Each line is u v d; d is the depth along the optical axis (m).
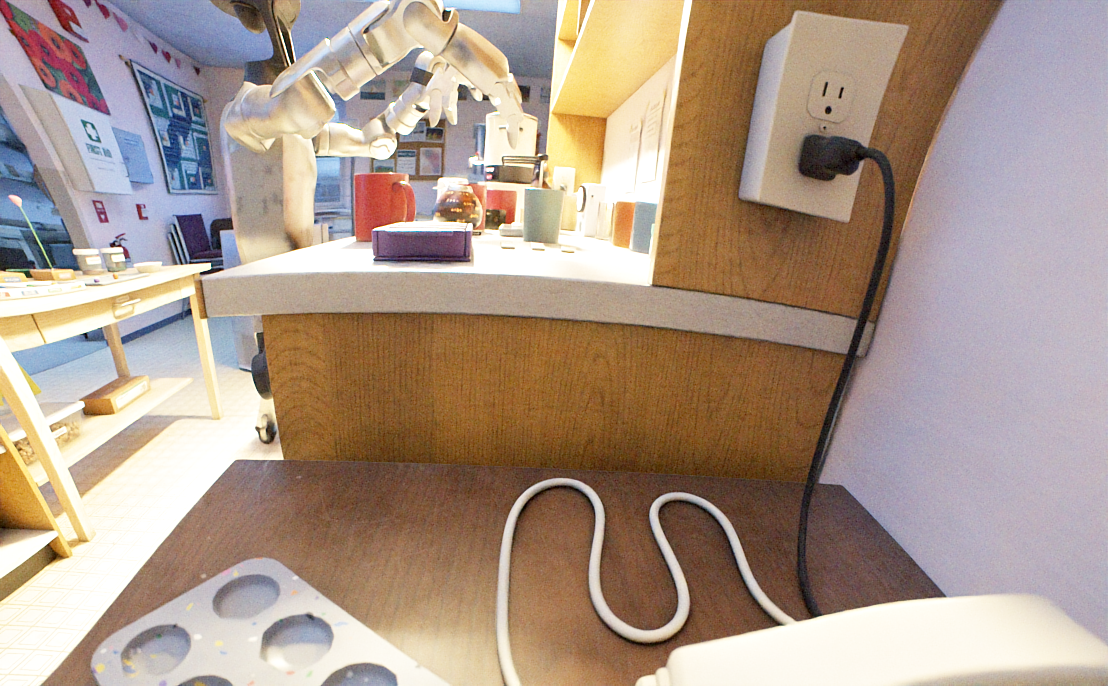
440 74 0.542
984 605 0.177
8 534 1.235
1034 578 0.271
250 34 3.303
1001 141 0.292
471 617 0.295
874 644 0.172
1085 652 0.152
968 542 0.326
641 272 0.494
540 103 4.434
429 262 0.442
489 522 0.379
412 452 0.489
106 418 1.725
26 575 1.218
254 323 0.870
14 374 1.116
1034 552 0.272
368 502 0.389
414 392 0.456
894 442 0.412
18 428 1.345
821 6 0.293
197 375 2.827
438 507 0.390
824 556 0.374
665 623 0.302
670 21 0.789
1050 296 0.263
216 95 4.143
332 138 0.871
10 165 4.247
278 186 0.723
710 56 0.307
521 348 0.440
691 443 0.499
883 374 0.424
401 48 0.499
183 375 2.826
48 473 1.261
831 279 0.403
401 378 0.448
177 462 1.893
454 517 0.381
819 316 0.422
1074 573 0.248
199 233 4.074
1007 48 0.295
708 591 0.330
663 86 1.055
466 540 0.358
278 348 0.423
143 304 1.597
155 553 0.312
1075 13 0.268
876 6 0.295
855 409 0.469
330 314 0.411
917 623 0.175
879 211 0.369
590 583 0.321
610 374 0.457
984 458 0.313
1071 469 0.251
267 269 0.401
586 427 0.485
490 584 0.321
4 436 1.107
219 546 0.326
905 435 0.398
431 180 4.809
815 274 0.401
